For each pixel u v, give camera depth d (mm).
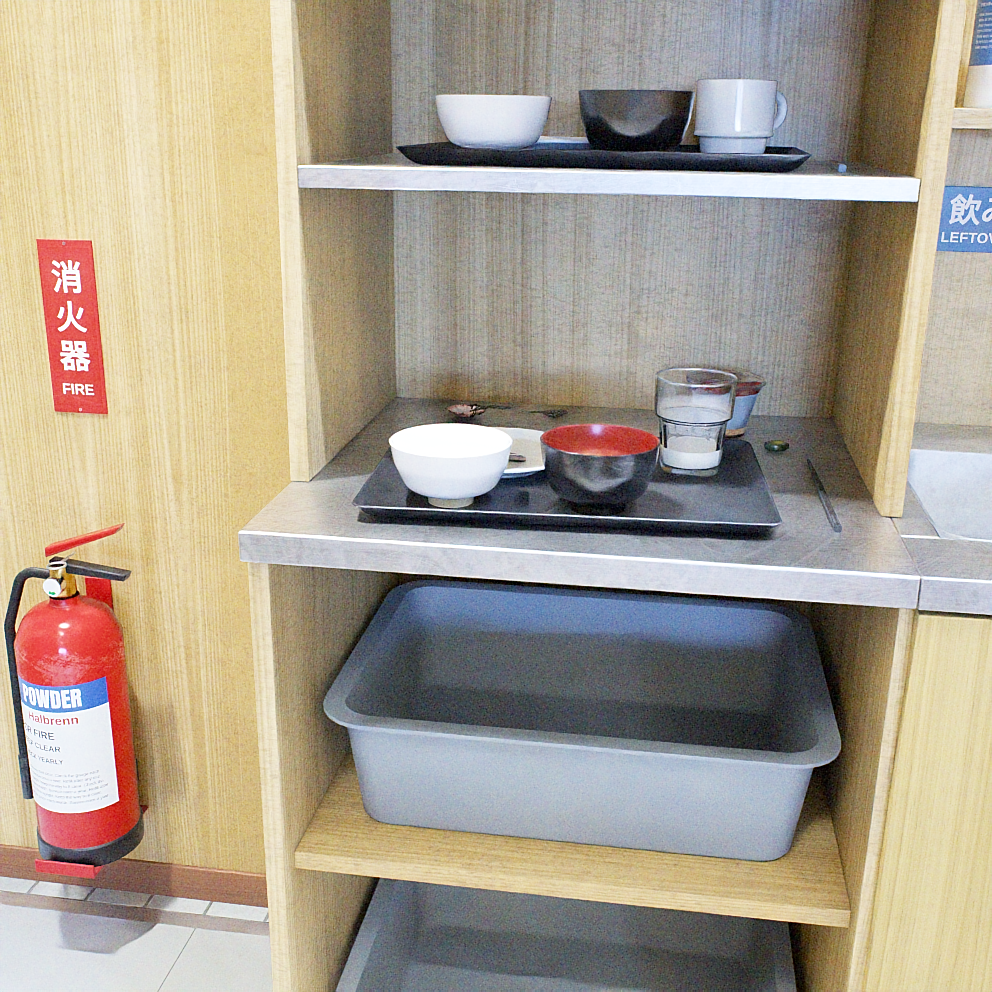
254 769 1771
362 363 1352
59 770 1617
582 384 1488
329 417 1232
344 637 1345
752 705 1476
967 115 1159
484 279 1466
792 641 1394
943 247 1366
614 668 1496
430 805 1220
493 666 1520
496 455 1060
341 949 1416
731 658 1470
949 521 1331
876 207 1217
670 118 1075
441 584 1518
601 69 1368
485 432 1137
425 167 1069
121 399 1615
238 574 1671
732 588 981
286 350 1135
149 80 1473
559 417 1437
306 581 1185
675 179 1030
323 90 1143
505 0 1360
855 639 1189
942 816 1018
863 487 1181
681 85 1360
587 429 1130
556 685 1512
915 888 1044
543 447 1066
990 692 976
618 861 1188
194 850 1836
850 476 1217
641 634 1481
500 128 1098
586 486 1043
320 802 1283
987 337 1394
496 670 1521
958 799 1011
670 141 1092
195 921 1809
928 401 1428
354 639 1391
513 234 1443
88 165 1519
